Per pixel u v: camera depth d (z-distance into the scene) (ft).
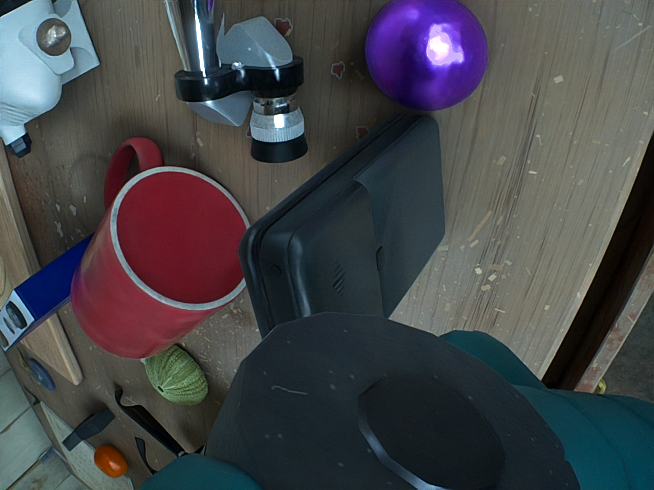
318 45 0.739
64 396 2.316
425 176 0.672
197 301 0.852
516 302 0.790
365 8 0.674
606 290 1.721
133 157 1.082
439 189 0.724
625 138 0.584
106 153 1.126
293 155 0.785
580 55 0.564
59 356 1.862
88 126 1.114
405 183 0.619
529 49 0.594
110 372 1.776
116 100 1.020
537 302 0.770
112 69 0.981
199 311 0.848
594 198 0.645
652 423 0.168
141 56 0.923
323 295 0.497
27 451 3.033
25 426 2.964
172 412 1.660
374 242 0.571
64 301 1.216
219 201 0.965
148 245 0.845
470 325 0.859
